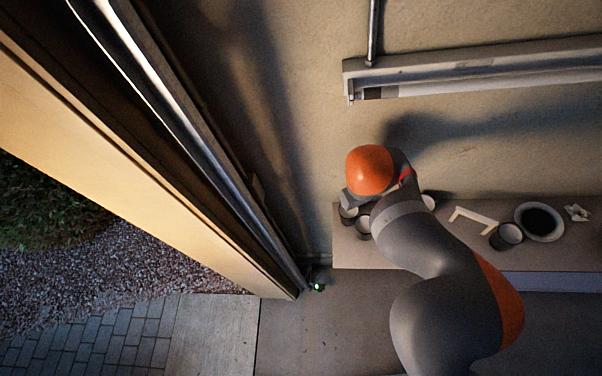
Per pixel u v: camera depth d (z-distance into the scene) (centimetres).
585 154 91.3
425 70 62.5
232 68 69.6
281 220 152.0
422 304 48.6
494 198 118.8
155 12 58.6
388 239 61.7
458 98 74.1
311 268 202.2
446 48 62.3
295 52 65.0
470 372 51.7
